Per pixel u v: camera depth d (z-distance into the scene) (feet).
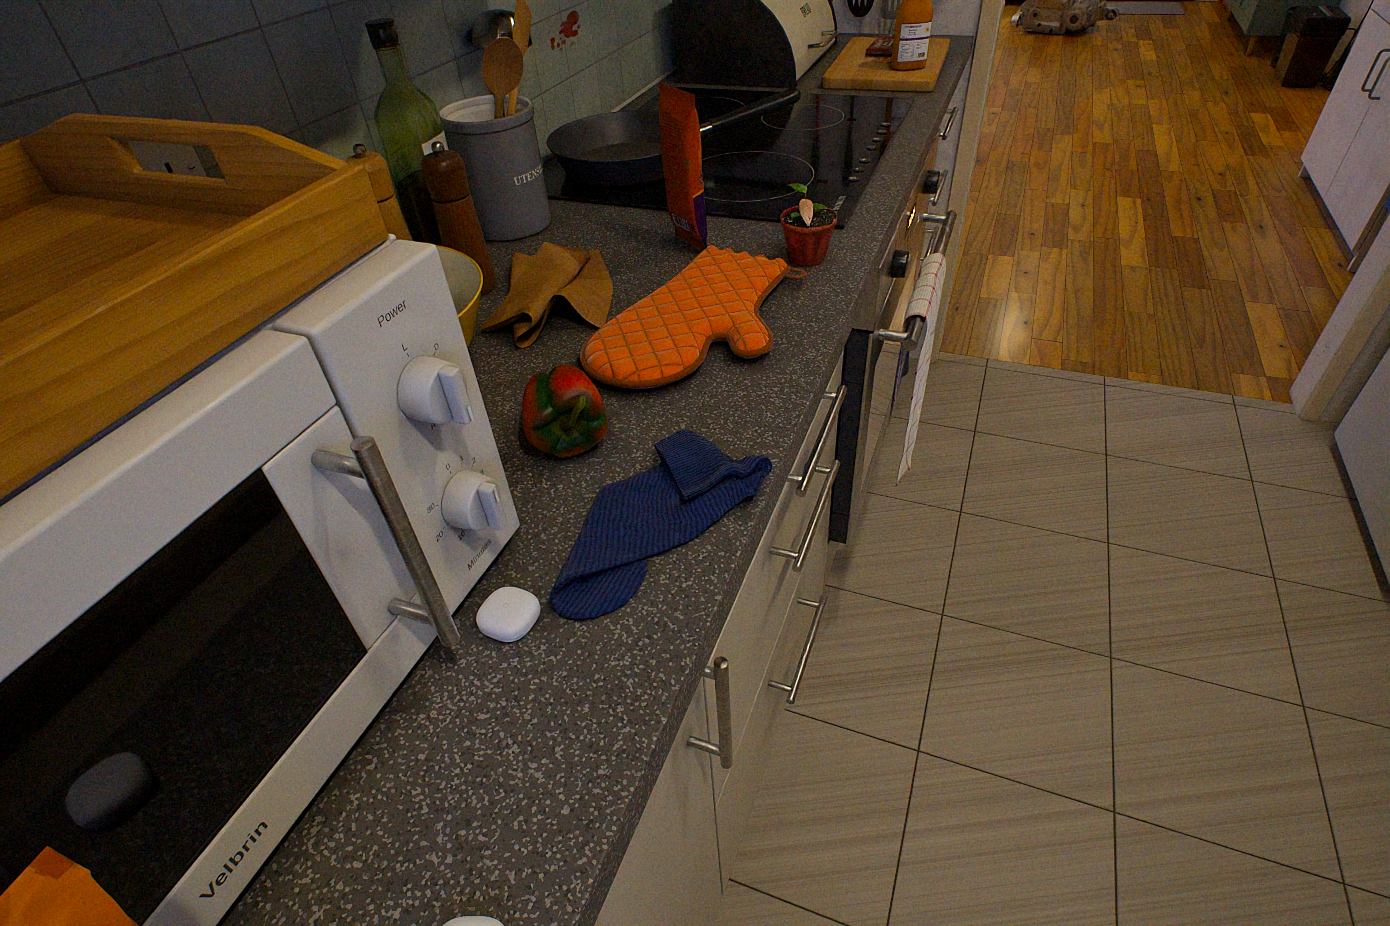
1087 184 10.893
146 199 1.619
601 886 1.415
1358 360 6.299
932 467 6.545
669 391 2.506
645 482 2.143
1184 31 16.942
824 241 3.041
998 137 12.553
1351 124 9.170
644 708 1.626
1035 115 13.271
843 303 2.874
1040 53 16.268
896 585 5.594
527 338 2.806
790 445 2.269
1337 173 9.267
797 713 4.864
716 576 1.893
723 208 3.568
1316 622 5.143
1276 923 3.824
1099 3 16.962
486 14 3.382
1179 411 6.919
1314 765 4.414
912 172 3.825
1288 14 14.540
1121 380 7.324
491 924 1.286
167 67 2.297
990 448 6.686
